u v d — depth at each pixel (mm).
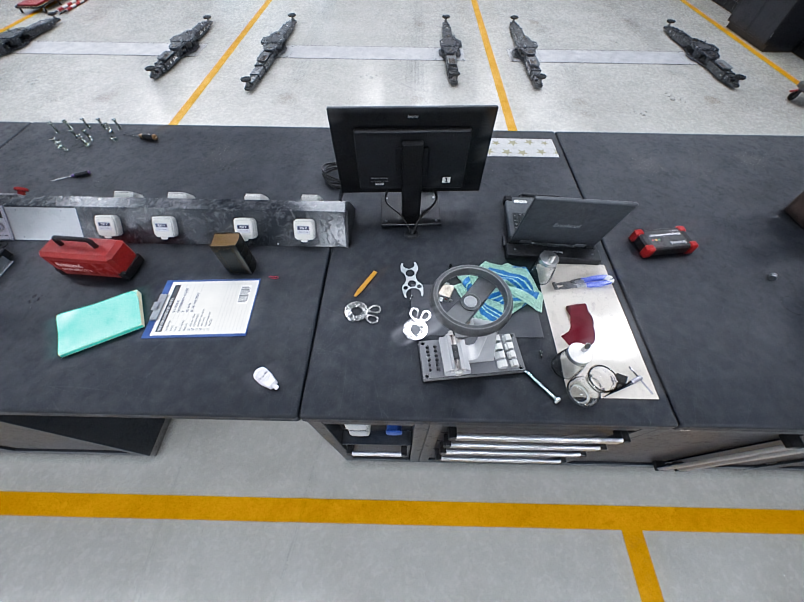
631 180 1488
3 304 1095
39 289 1130
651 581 1474
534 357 1002
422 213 1280
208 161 1544
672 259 1226
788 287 1158
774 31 4566
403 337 1037
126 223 1229
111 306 1072
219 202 1229
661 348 1022
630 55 4657
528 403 924
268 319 1070
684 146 1643
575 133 1702
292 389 942
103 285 1141
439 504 1632
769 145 1653
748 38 4962
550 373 974
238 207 1215
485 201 1401
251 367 978
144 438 1660
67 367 974
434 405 919
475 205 1386
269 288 1139
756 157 1594
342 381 956
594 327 1061
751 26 4875
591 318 1075
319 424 1011
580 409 916
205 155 1571
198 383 950
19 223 1232
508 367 958
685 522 1598
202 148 1603
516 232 1171
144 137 1626
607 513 1616
